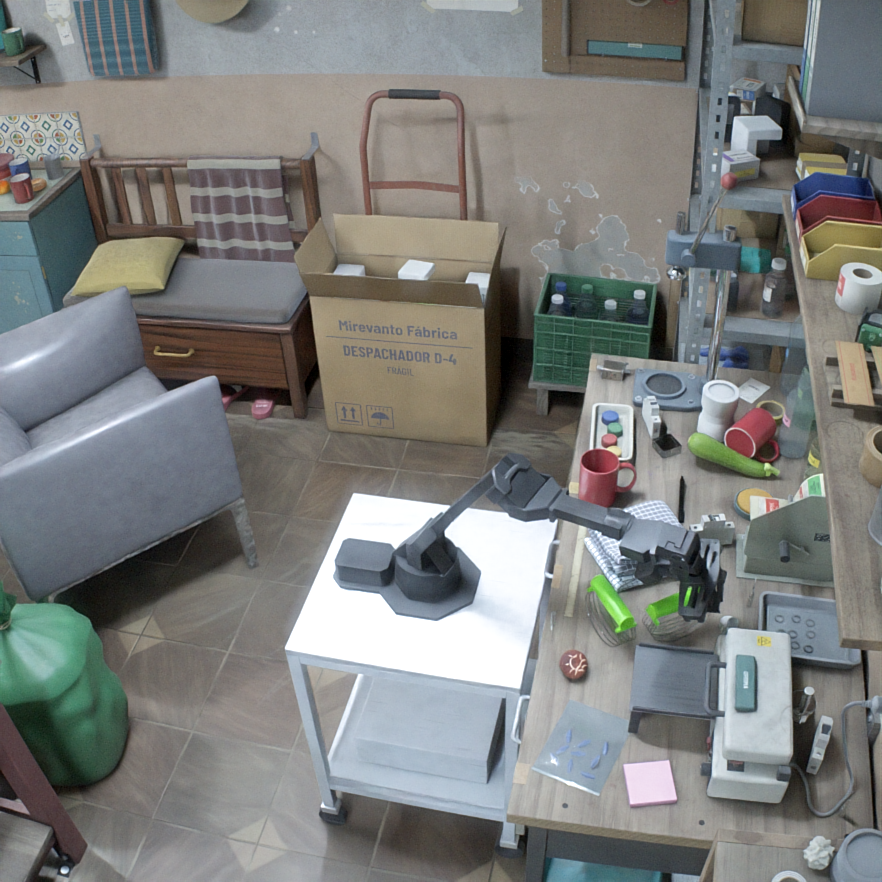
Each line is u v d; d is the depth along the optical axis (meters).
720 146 2.096
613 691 1.689
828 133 1.718
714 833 1.458
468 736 2.191
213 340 3.512
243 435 3.604
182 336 3.533
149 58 3.315
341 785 2.238
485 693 1.865
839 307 1.701
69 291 3.611
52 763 2.358
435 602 1.994
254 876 2.269
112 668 2.791
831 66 1.684
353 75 3.275
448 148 3.377
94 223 3.757
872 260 1.728
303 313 3.532
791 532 1.784
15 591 3.044
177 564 3.111
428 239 3.335
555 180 3.363
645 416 2.250
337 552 2.130
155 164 3.532
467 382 3.308
